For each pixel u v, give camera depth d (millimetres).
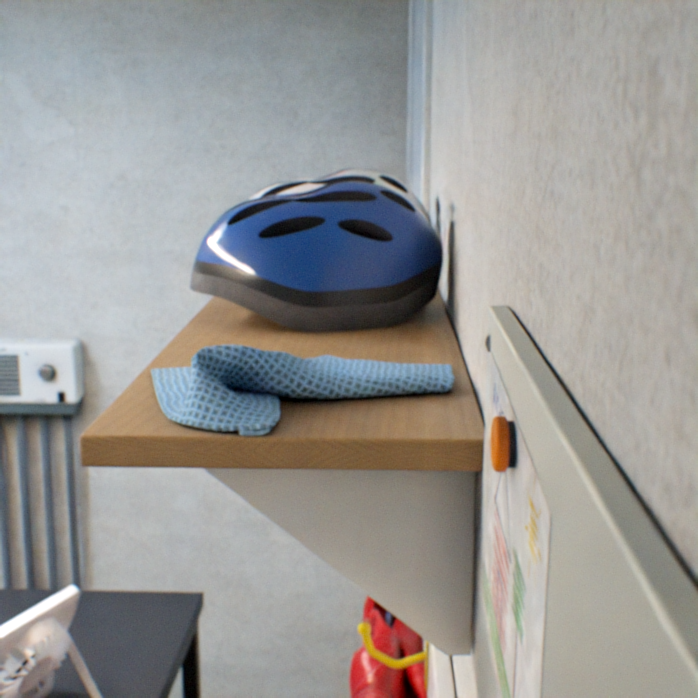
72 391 2768
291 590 2973
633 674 250
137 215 2763
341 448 690
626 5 324
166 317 2818
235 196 2748
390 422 726
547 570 377
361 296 1036
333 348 958
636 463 307
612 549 274
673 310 269
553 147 460
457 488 789
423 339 999
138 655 1925
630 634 254
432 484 789
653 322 289
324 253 1027
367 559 802
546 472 383
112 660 1907
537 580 400
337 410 755
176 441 692
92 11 2658
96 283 2802
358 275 1034
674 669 216
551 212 464
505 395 507
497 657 531
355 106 2694
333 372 789
